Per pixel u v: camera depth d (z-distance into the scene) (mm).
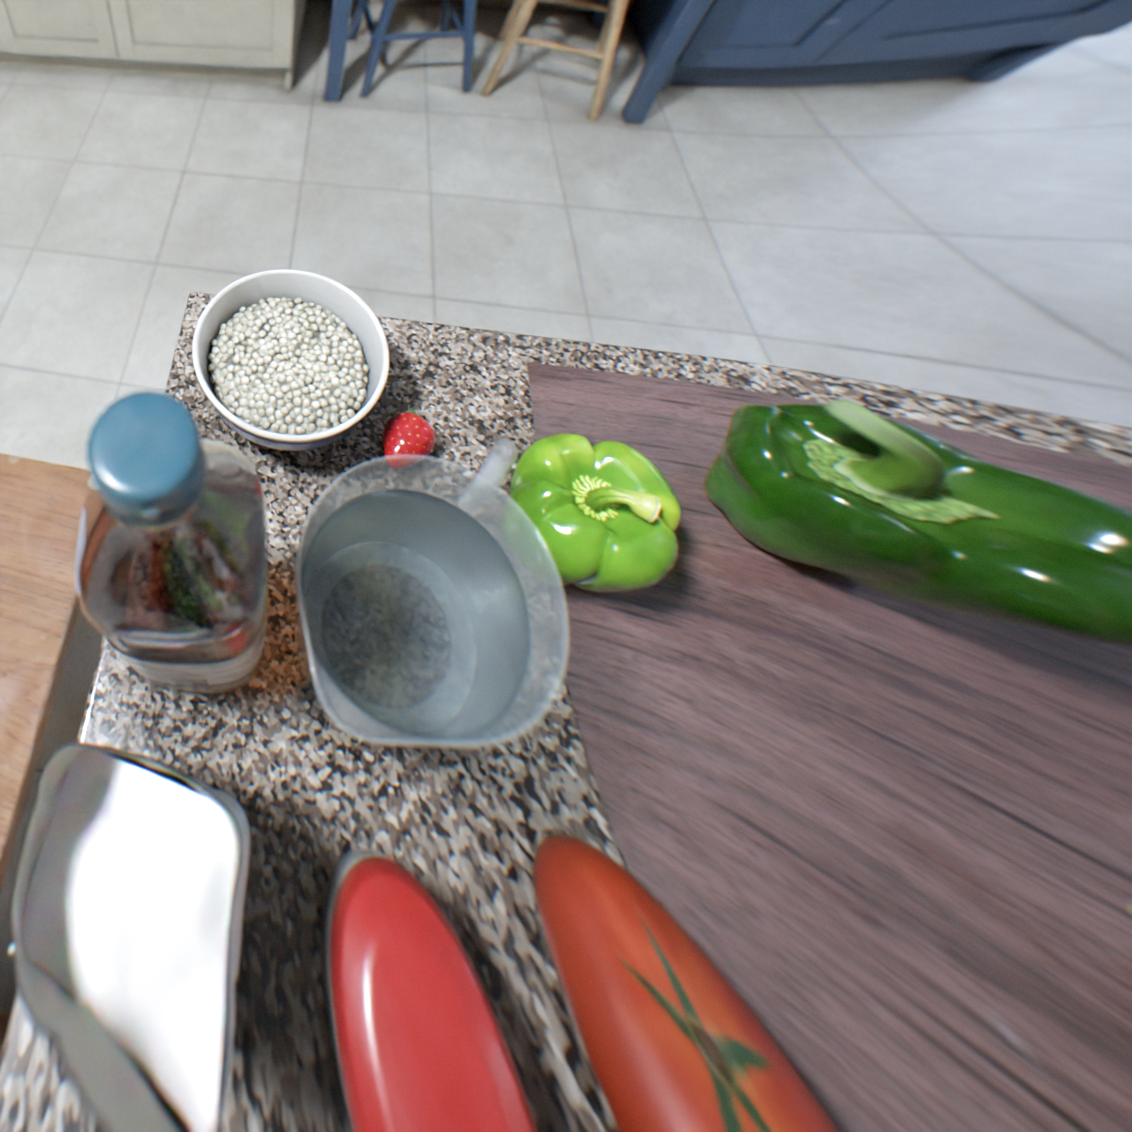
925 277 1441
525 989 324
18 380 1445
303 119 1936
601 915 300
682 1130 281
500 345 520
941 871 355
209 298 572
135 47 1994
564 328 1416
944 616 403
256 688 385
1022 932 351
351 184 1748
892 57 1726
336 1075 316
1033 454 455
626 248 1539
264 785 355
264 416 444
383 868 296
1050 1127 332
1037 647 401
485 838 342
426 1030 277
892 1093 328
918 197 1574
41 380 1440
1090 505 352
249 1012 321
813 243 1507
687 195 1628
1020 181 1587
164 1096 262
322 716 373
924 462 342
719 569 406
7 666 702
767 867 346
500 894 334
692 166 1690
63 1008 251
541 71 1991
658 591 399
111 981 260
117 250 1665
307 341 481
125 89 2104
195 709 380
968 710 383
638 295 1452
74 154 1919
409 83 2003
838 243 1503
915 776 368
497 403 489
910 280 1437
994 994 342
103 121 2008
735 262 1487
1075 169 1599
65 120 2026
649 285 1467
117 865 275
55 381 1435
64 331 1518
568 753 358
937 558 346
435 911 291
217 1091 253
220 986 261
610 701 369
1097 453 460
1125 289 1422
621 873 310
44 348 1493
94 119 2018
